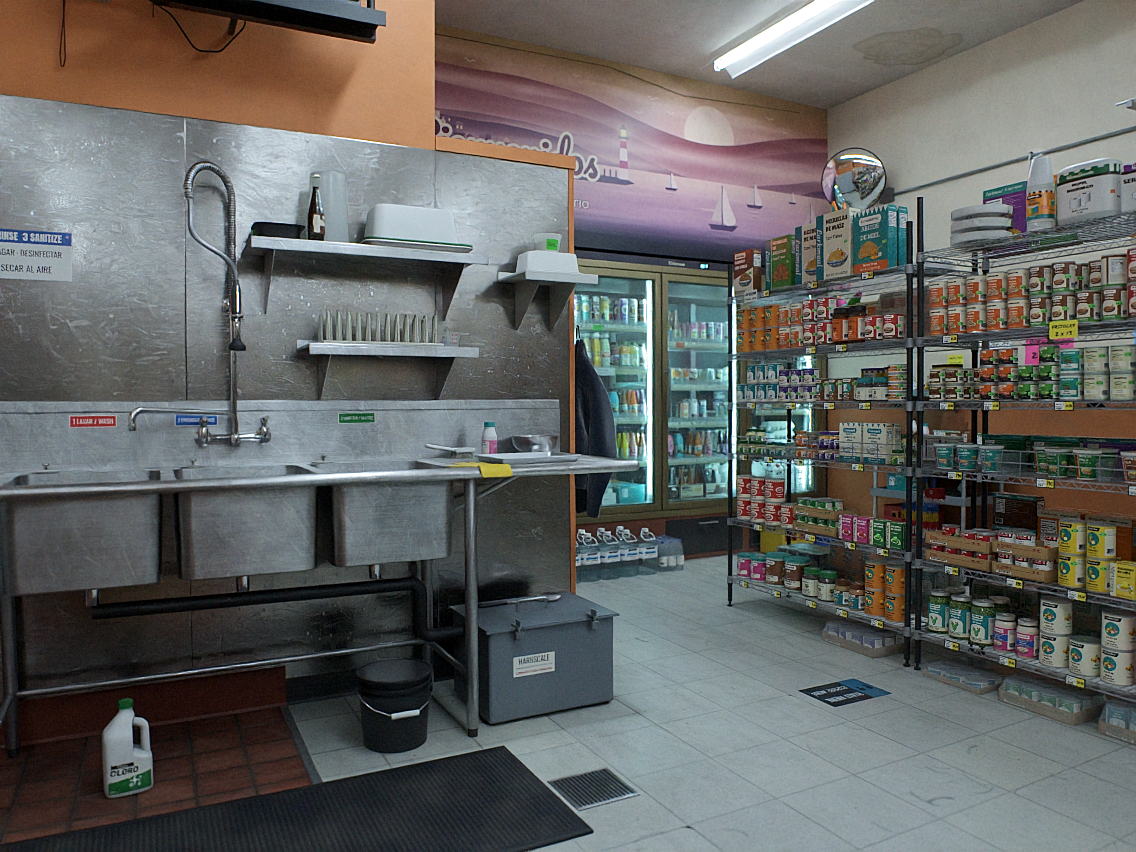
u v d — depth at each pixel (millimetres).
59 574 2148
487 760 2506
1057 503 4741
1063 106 4654
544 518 3473
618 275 5475
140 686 2766
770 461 4116
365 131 3091
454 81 4916
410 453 3147
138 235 2741
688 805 2231
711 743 2643
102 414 2659
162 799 2257
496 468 2640
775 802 2241
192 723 2811
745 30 4965
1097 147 4487
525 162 3395
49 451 2590
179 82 2788
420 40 3182
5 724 2500
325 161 3024
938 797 2249
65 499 2147
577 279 3208
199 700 2854
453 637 2958
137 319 2746
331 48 3024
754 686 3177
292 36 2958
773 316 4122
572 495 3528
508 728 2780
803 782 2358
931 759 2495
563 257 3250
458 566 3299
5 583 2105
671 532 5718
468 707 2701
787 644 3729
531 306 3426
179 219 2799
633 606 4460
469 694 2697
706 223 5802
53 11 2606
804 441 3971
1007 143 4978
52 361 2631
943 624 3256
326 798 2256
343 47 3045
